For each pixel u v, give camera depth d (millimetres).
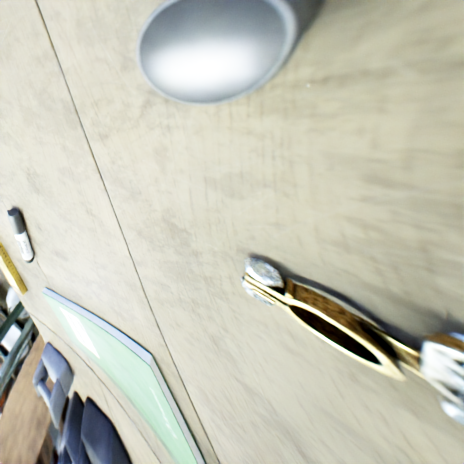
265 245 190
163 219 234
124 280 334
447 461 215
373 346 176
